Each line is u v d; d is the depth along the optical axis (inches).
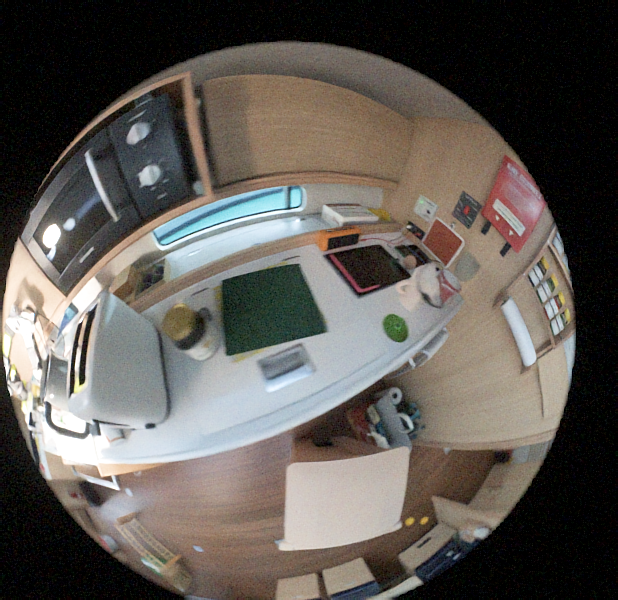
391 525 8.61
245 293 14.73
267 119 6.24
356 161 12.20
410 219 18.75
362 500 11.90
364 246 17.92
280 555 16.74
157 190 6.32
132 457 7.05
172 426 9.38
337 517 10.92
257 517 25.78
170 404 10.19
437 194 11.57
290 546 8.57
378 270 15.92
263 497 29.58
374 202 21.89
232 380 11.29
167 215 8.70
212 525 22.10
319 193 19.37
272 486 31.47
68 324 13.21
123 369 6.43
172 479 29.01
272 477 32.85
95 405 3.69
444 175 8.39
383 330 12.96
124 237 7.96
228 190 11.94
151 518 16.59
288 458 35.60
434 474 26.47
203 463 33.52
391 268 16.20
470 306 14.45
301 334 12.81
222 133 6.33
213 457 34.78
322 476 14.39
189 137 7.74
